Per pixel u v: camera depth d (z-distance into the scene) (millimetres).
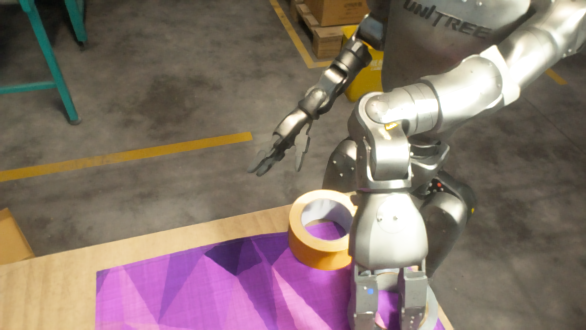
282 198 1766
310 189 1809
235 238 667
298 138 918
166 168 1845
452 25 636
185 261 633
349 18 2504
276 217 699
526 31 551
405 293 485
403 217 471
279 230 682
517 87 531
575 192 1884
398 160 466
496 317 1458
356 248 469
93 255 632
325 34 2434
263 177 1841
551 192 1875
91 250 638
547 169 1974
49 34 2529
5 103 2080
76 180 1771
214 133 2016
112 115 2064
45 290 591
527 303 1501
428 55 683
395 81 766
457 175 1915
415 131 509
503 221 1748
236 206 1724
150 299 589
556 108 2305
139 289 598
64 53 2402
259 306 590
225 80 2312
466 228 1713
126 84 2238
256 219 694
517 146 2073
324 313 589
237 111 2137
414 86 509
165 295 594
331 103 921
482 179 1906
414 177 871
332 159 984
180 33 2622
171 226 1640
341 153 963
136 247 646
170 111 2108
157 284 605
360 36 903
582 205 1833
